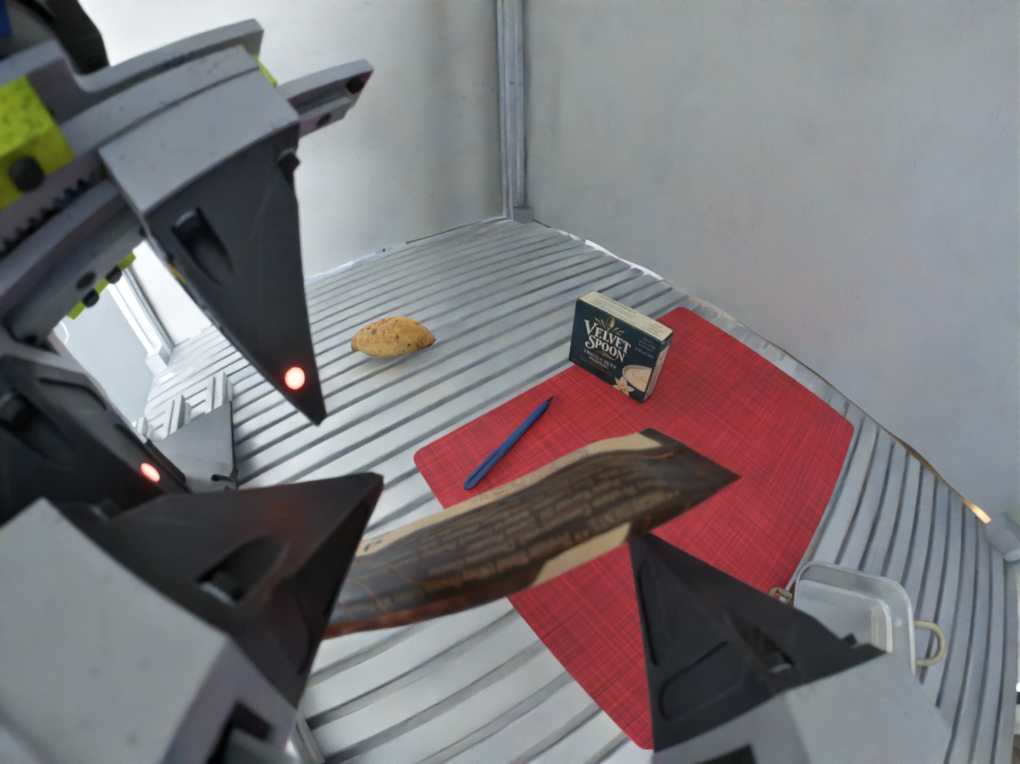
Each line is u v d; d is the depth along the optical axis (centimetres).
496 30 52.3
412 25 43.1
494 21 50.4
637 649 20.5
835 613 19.0
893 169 20.9
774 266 41.3
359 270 65.4
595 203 65.9
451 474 32.4
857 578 19.1
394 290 58.2
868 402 34.9
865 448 31.4
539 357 44.5
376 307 54.4
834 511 26.4
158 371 44.6
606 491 7.0
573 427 36.2
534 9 46.7
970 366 20.3
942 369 23.6
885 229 25.2
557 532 6.7
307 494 6.4
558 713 17.5
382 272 63.9
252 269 6.0
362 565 9.0
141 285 40.5
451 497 30.6
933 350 24.2
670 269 58.0
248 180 5.3
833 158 26.4
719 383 40.4
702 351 45.0
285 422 37.0
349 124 51.0
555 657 20.6
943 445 25.5
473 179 74.7
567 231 76.0
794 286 39.8
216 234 5.2
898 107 16.7
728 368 42.5
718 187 42.5
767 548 24.9
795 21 19.8
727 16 25.1
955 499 22.9
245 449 33.9
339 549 6.0
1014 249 12.0
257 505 5.2
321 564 5.1
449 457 33.8
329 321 52.2
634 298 55.0
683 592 6.2
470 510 9.5
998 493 18.1
